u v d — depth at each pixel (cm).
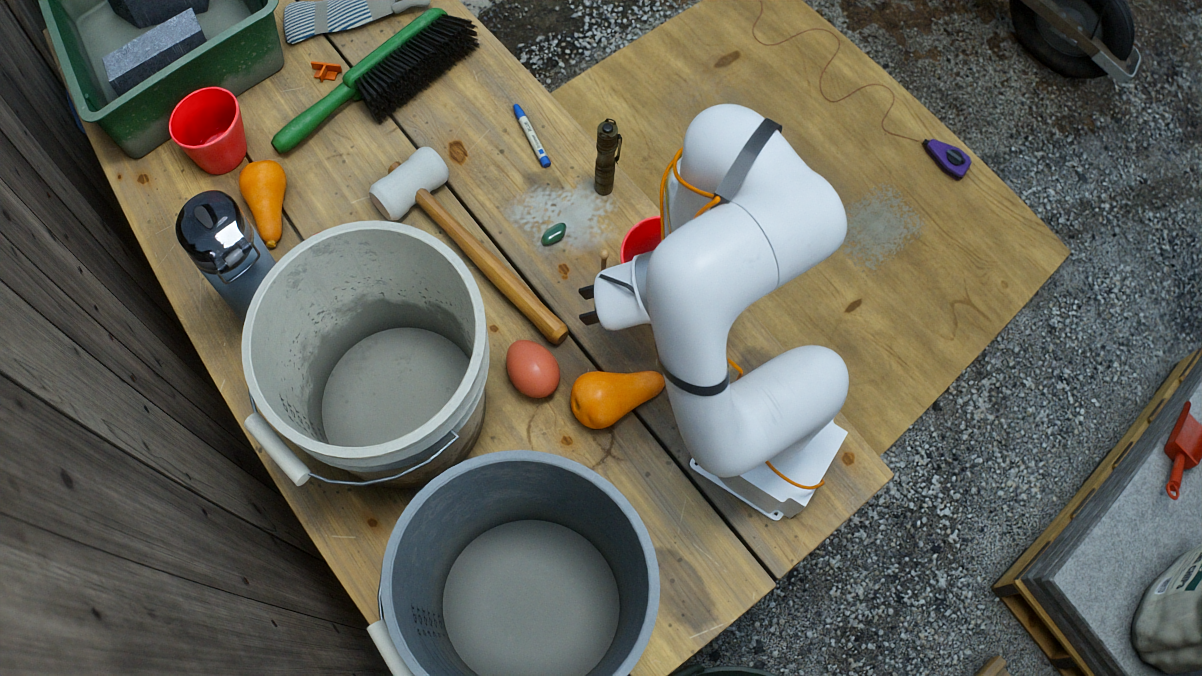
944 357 198.8
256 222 113.9
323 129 123.0
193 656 55.9
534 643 97.3
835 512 104.7
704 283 65.5
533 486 89.5
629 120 220.0
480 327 86.4
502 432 107.3
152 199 118.1
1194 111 235.3
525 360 104.7
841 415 109.4
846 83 227.8
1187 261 213.4
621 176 121.3
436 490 80.3
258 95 125.3
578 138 123.4
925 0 242.6
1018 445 191.8
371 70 121.5
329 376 108.5
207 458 106.0
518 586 99.8
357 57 128.2
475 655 96.5
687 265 65.6
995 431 193.0
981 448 191.3
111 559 53.1
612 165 113.8
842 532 183.7
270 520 119.5
